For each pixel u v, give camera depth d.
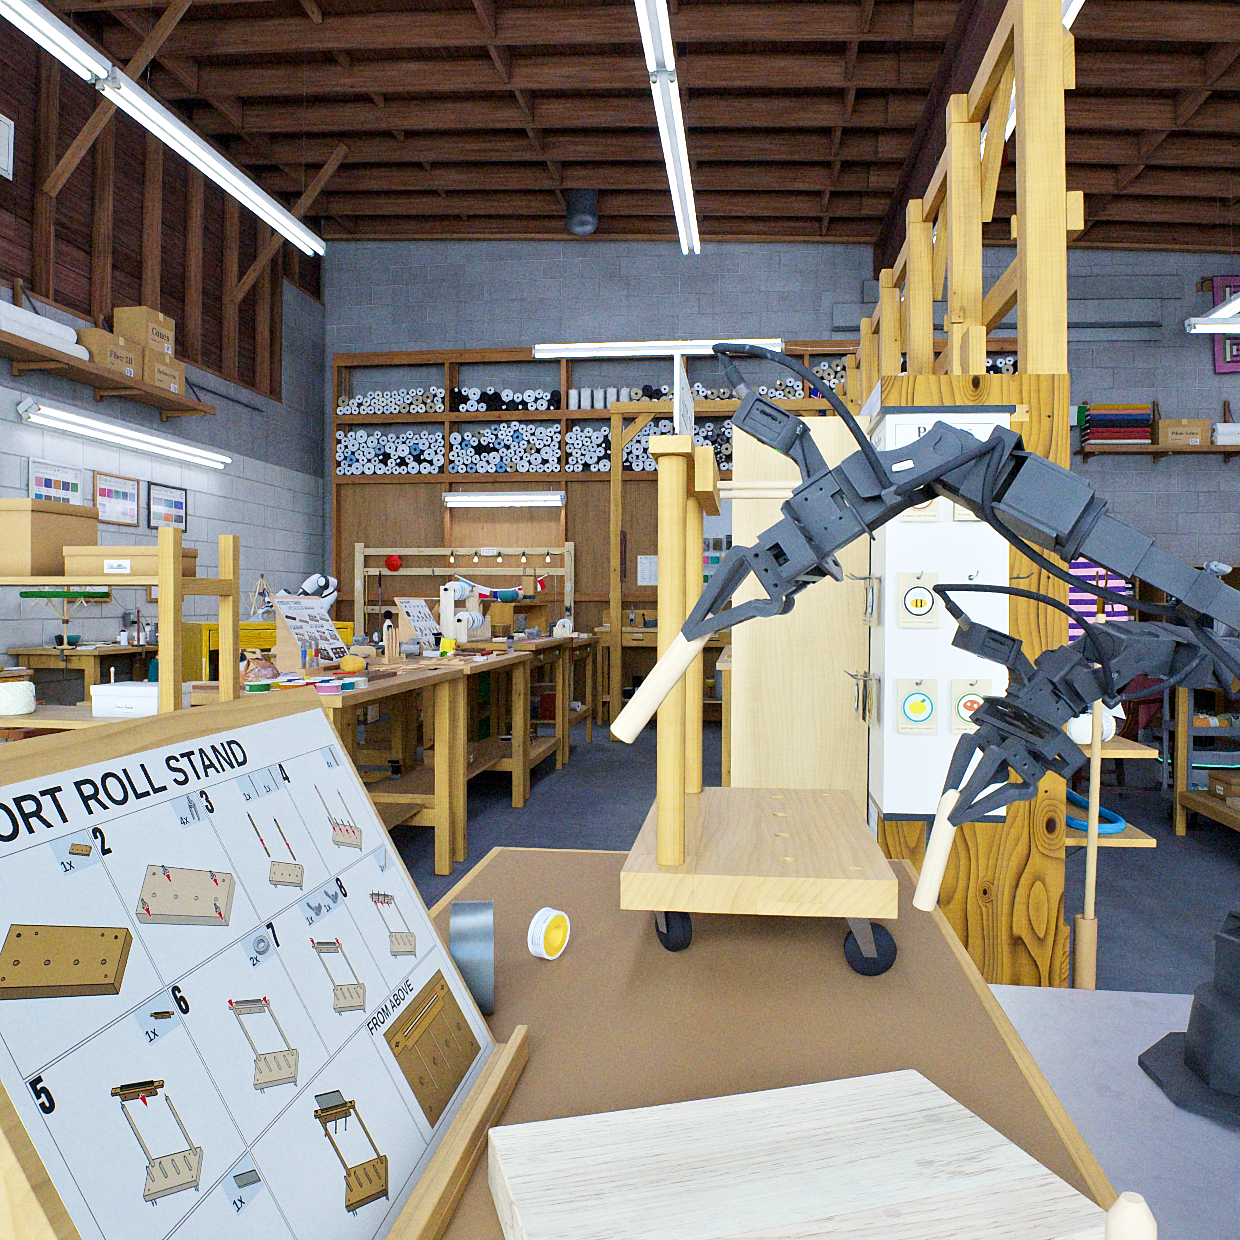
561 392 9.867
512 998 0.913
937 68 6.855
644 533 9.926
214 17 6.846
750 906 0.948
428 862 4.391
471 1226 0.571
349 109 8.023
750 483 1.166
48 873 0.448
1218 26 6.061
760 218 10.048
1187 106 7.034
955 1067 0.774
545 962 1.006
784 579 0.636
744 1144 0.594
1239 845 4.669
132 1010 0.455
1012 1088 0.738
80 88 6.817
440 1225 0.557
